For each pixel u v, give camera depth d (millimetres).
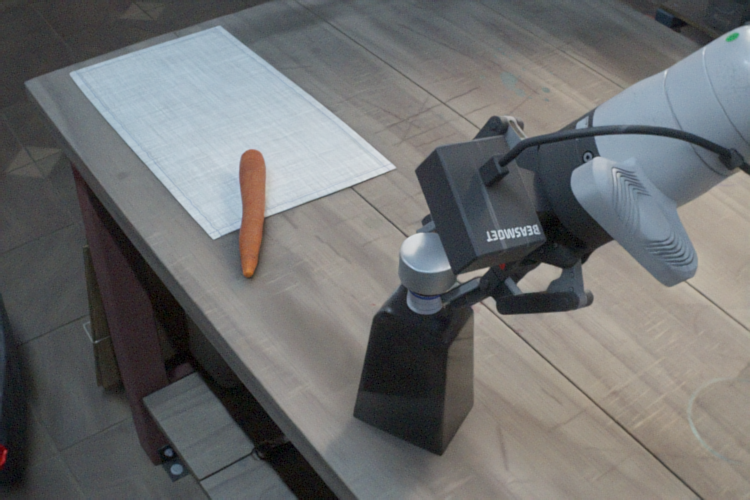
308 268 854
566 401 744
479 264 493
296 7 1240
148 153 977
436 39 1183
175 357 1739
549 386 756
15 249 1969
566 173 514
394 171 968
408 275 604
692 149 466
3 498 1491
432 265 599
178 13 2795
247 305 815
